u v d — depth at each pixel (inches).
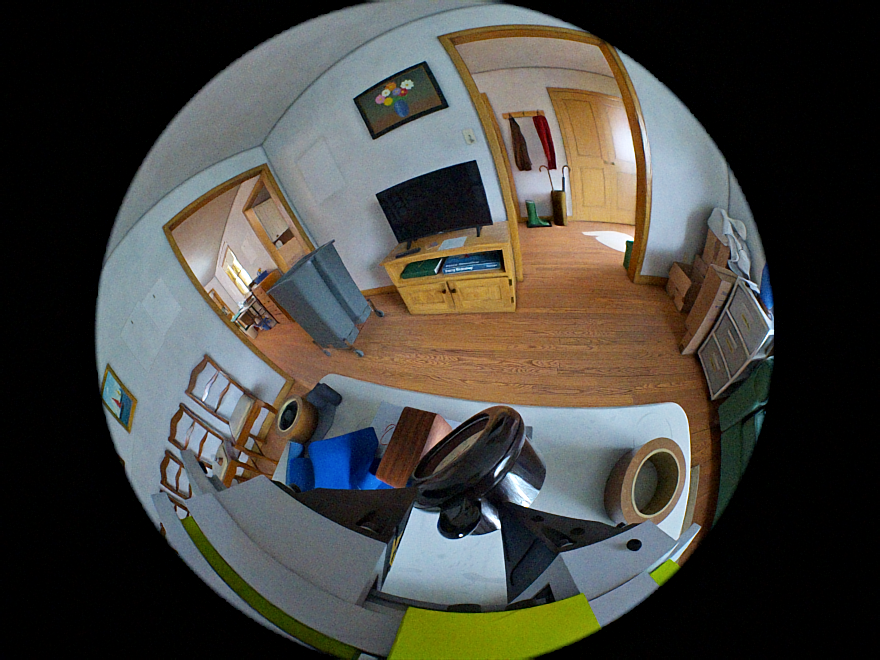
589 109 27.78
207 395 32.94
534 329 47.45
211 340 36.43
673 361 23.39
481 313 58.03
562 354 39.83
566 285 53.53
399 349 59.40
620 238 60.05
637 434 5.65
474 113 26.34
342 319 57.79
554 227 83.42
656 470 3.67
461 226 46.23
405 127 32.74
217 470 22.48
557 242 72.33
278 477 10.38
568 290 51.87
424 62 13.99
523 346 45.39
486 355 47.56
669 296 32.72
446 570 4.63
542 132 50.10
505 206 45.09
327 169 45.65
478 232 44.41
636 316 36.05
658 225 25.19
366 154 40.76
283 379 63.33
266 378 56.40
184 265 23.26
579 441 7.20
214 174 21.19
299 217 63.89
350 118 30.28
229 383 39.89
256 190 53.16
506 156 70.14
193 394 27.67
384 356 59.54
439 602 3.01
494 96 43.29
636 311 36.87
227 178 27.44
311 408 13.51
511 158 70.42
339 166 44.63
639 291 39.98
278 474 10.60
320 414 13.87
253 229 73.78
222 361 40.17
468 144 33.92
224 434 35.81
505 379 41.47
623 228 65.33
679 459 2.42
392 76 18.15
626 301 40.36
